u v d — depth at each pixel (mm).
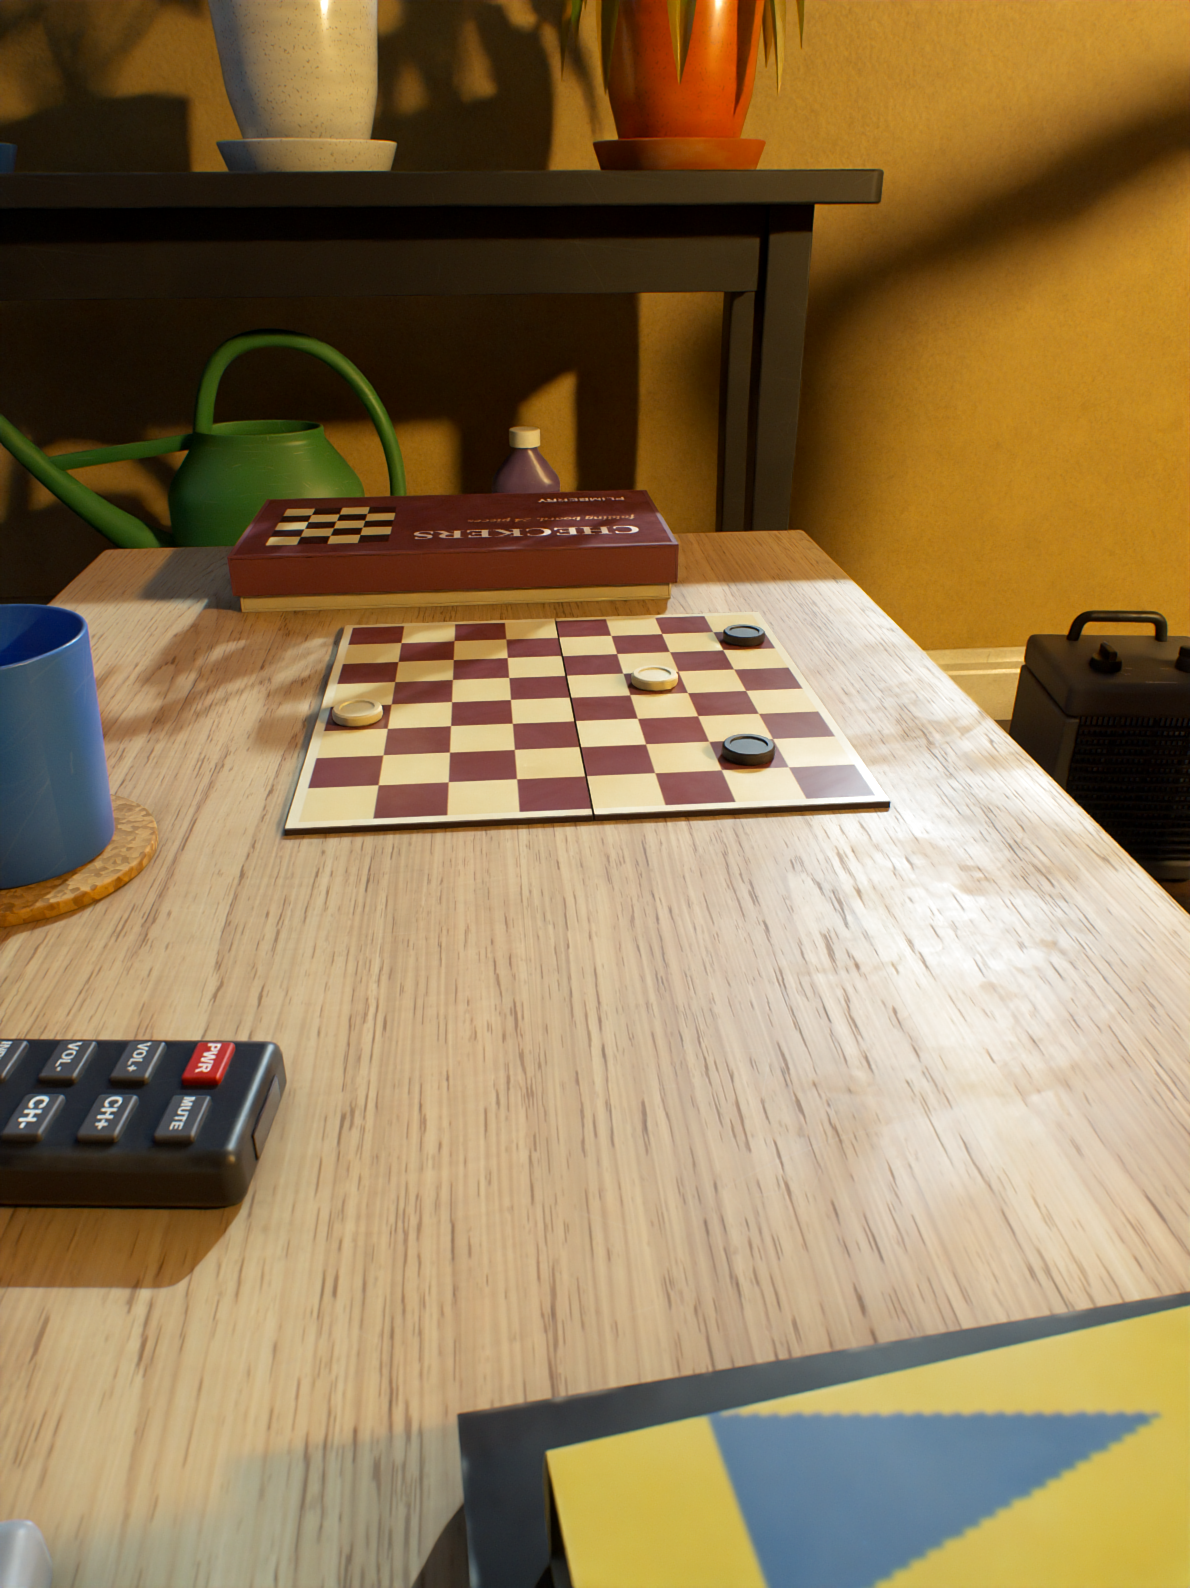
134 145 1298
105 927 418
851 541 1583
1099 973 390
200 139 1301
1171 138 1388
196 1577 220
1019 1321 238
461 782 514
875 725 575
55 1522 229
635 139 1061
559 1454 182
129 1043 328
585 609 741
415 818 484
